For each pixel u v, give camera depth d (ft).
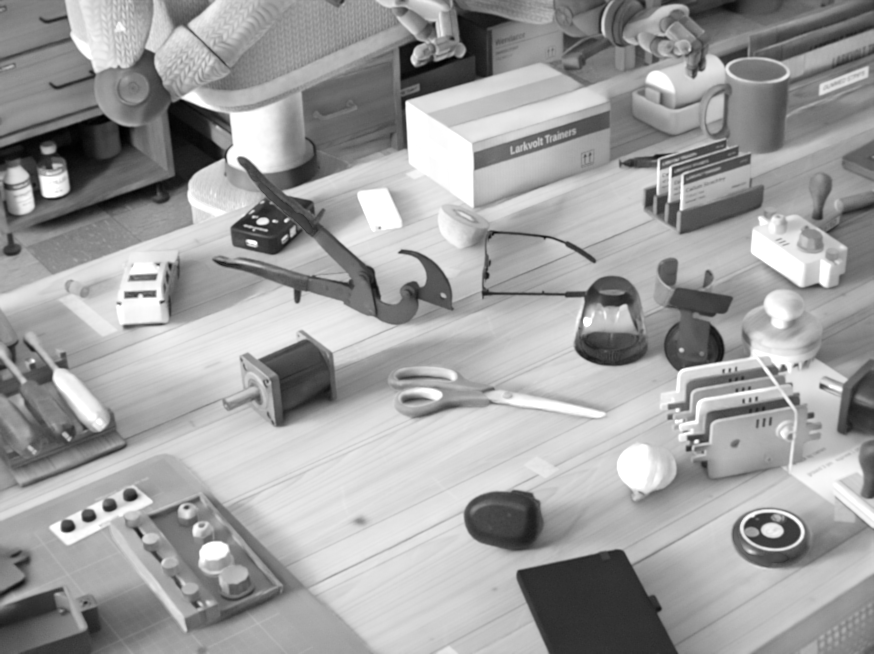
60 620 4.173
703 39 6.329
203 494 4.588
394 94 12.882
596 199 6.115
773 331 5.047
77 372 5.221
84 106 11.673
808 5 15.728
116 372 5.214
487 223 5.809
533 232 5.911
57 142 12.729
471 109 6.180
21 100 11.331
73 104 11.609
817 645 5.019
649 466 4.481
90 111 11.722
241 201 7.082
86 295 5.615
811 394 4.964
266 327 5.418
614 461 4.718
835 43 6.832
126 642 4.110
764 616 4.119
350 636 4.112
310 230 5.347
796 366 5.100
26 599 4.146
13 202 11.786
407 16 5.989
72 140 12.819
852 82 6.870
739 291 5.508
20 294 5.664
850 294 5.465
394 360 5.219
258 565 4.329
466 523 4.370
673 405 4.713
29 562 4.393
